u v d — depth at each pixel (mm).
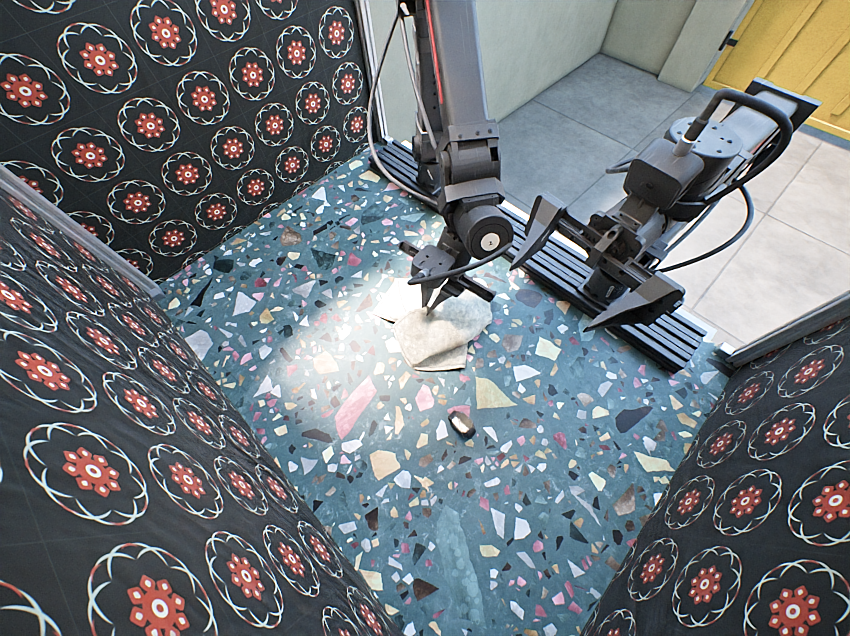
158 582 196
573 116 2288
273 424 575
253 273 725
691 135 268
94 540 183
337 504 515
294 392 599
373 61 751
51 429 217
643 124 2221
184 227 688
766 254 1707
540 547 480
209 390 543
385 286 697
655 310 330
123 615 166
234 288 709
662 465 523
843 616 218
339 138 826
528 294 675
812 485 303
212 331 663
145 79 516
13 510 161
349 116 810
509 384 592
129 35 477
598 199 1925
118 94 505
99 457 233
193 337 659
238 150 674
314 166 823
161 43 505
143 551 204
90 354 325
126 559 190
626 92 2393
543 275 661
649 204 328
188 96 566
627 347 615
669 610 340
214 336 658
